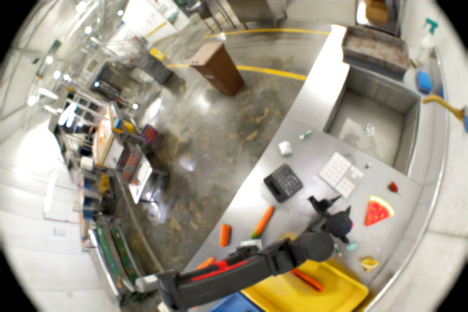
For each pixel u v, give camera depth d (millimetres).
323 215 321
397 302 120
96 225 2111
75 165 3014
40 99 3791
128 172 2090
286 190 543
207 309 509
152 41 7378
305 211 494
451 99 161
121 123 2147
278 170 578
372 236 343
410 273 151
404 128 477
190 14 6473
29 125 2891
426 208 217
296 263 268
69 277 1416
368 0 937
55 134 3145
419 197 278
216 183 1771
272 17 1962
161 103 3186
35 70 2080
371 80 522
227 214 636
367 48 505
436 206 181
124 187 2991
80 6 1914
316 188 500
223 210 1620
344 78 550
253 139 1713
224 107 2095
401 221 298
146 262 1978
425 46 223
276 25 2135
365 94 633
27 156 2362
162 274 237
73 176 3156
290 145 597
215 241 620
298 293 388
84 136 5849
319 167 516
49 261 1223
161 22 4922
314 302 345
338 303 300
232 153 1791
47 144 3922
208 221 1665
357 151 458
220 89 2067
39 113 4377
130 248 2309
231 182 1681
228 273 226
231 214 627
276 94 1748
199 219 1732
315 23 1808
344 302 290
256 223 565
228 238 598
